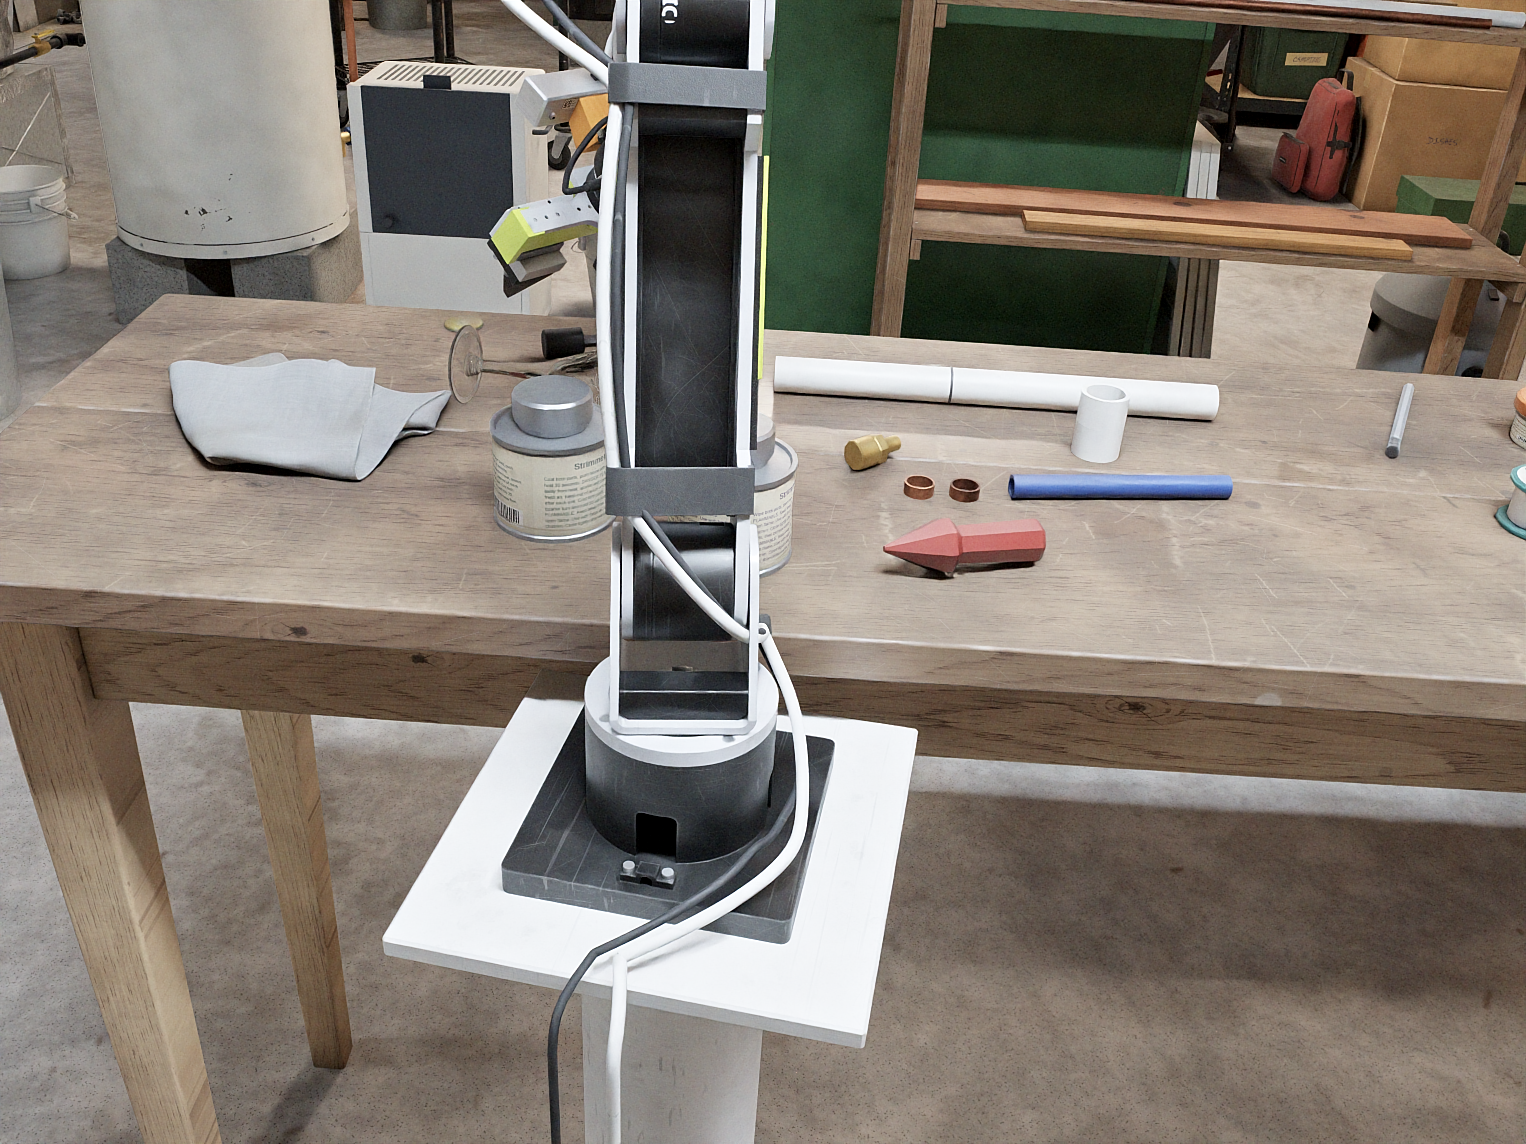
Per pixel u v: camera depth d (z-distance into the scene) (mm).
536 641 770
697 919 631
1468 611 819
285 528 832
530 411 805
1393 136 4667
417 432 944
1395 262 2457
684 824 656
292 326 1107
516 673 851
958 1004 1651
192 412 922
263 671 859
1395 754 856
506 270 942
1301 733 851
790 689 689
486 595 779
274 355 1030
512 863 663
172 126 3013
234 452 879
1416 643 786
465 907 657
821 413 1014
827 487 913
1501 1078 1588
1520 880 1883
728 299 658
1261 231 2506
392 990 1623
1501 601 832
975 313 3092
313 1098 1488
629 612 639
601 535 844
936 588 811
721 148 643
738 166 636
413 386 1018
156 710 2053
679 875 662
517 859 666
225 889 1748
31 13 6412
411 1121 1471
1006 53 2805
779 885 660
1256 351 3566
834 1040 611
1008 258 3025
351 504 861
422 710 869
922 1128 1498
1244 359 3512
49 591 766
